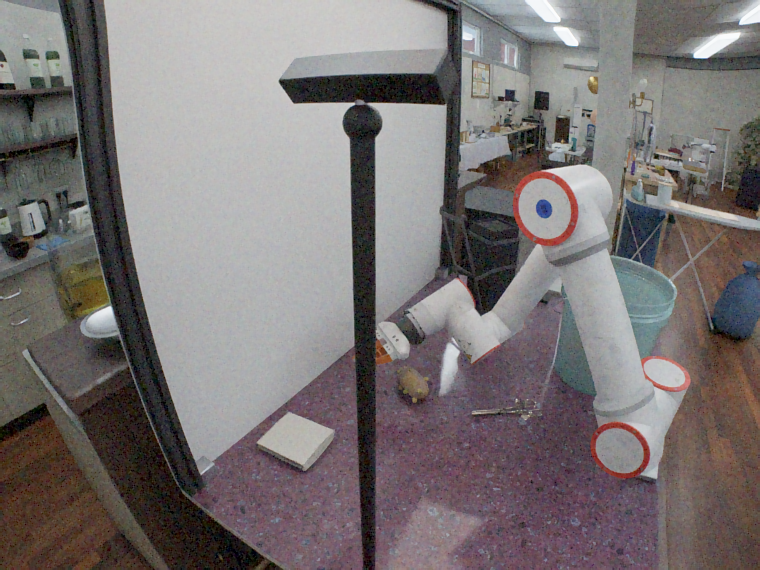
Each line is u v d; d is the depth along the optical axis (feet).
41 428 6.018
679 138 32.032
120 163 1.731
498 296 4.521
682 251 13.951
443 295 3.131
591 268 2.001
